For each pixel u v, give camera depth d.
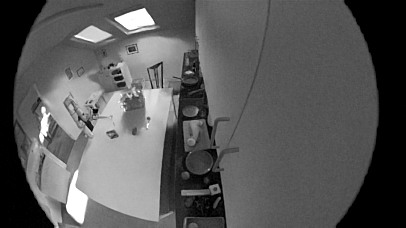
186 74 2.025
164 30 2.561
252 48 0.142
